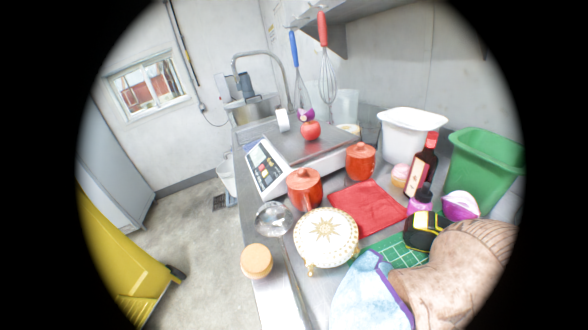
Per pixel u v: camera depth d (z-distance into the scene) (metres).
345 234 0.258
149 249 1.402
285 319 0.220
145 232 1.613
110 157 1.359
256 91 2.029
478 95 0.329
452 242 0.151
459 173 0.297
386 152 0.490
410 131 0.379
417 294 0.126
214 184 2.216
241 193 0.502
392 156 0.474
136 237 1.559
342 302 0.209
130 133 1.602
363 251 0.290
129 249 0.732
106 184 1.220
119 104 1.451
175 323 0.843
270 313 0.230
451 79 0.381
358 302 0.196
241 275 1.127
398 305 0.158
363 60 0.668
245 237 0.364
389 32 0.492
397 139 0.429
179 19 1.286
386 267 0.226
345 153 0.478
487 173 0.236
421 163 0.304
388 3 0.378
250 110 1.296
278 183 0.420
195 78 1.625
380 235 0.312
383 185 0.427
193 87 1.678
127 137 1.604
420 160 0.304
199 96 1.779
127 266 0.715
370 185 0.427
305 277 0.273
